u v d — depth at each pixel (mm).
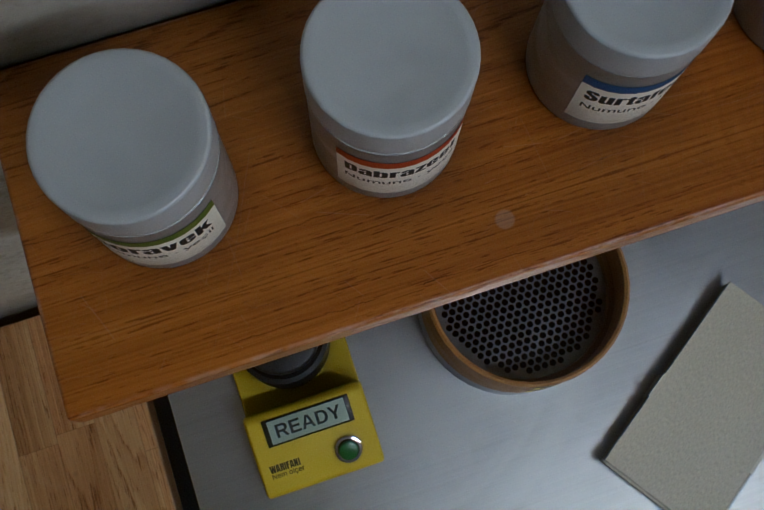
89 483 992
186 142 417
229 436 1004
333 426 957
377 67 425
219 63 532
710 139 527
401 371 1020
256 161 521
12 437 1000
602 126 520
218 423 1006
